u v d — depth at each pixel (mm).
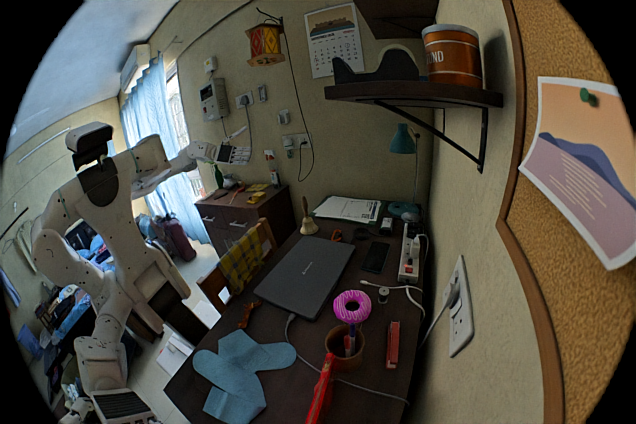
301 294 555
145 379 779
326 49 737
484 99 153
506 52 92
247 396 319
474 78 149
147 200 2406
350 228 853
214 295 545
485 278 205
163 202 2028
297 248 744
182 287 564
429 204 928
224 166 1462
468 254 293
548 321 59
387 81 197
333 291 577
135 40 752
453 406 156
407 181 979
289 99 975
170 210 2132
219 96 1037
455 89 165
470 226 299
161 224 1706
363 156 1007
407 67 188
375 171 1026
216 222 1312
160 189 1951
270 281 611
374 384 329
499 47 100
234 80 1007
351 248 705
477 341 176
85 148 190
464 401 137
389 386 318
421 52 589
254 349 419
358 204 1007
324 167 1136
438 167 689
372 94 215
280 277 623
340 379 351
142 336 1029
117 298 314
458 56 139
